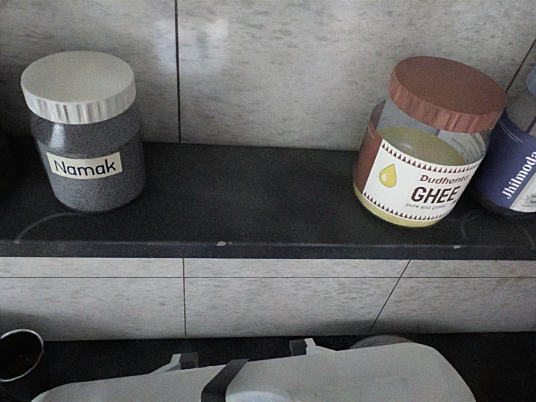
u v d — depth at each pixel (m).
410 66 0.327
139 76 0.362
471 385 0.678
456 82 0.317
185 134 0.407
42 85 0.276
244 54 0.356
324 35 0.350
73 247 0.318
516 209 0.378
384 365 0.207
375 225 0.363
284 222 0.353
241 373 0.212
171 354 0.655
